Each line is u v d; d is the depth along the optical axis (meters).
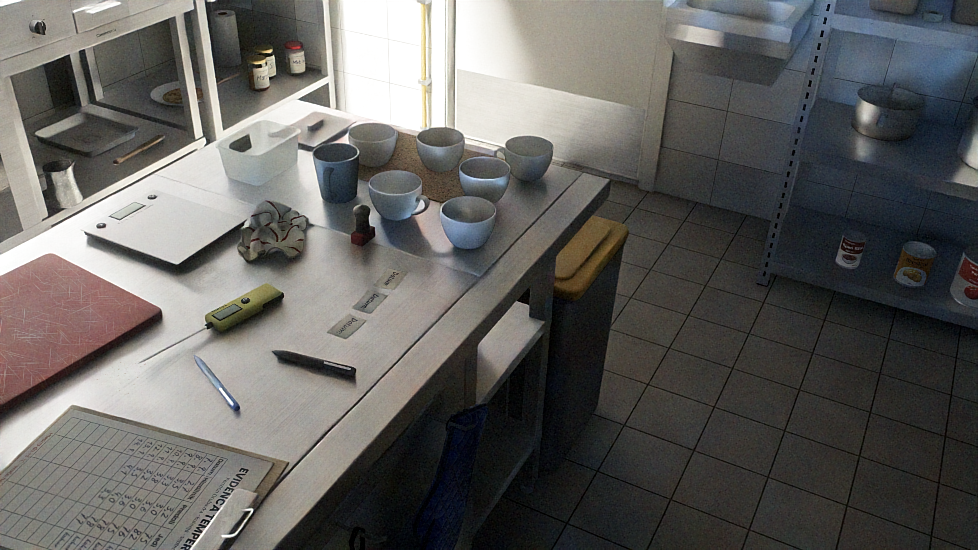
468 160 1.687
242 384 1.237
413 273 1.479
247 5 4.195
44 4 2.694
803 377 2.700
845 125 2.968
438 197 1.690
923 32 2.490
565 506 2.250
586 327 2.171
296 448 1.138
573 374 2.196
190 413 1.186
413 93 3.992
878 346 2.837
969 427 2.535
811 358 2.778
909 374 2.725
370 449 1.153
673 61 3.360
